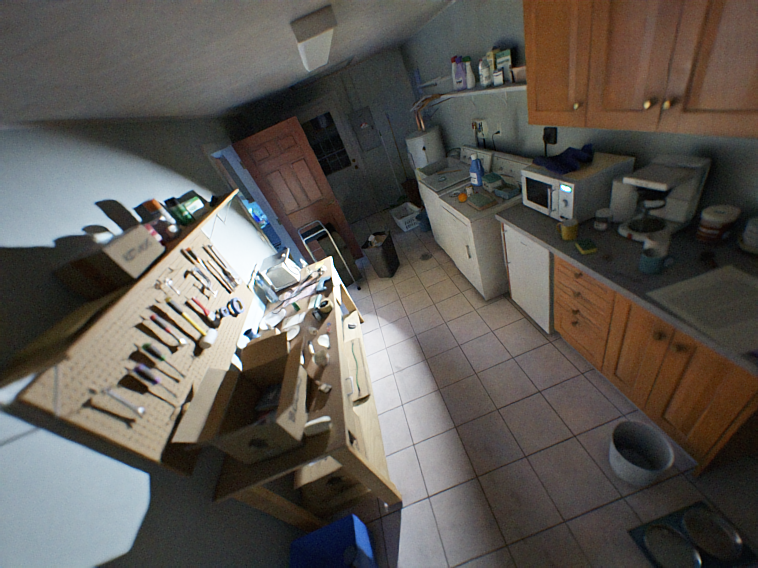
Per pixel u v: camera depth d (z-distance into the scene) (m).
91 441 0.858
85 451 0.835
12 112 0.940
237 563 1.143
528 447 1.643
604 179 1.499
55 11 0.584
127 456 0.932
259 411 1.342
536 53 1.495
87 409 0.862
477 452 1.713
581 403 1.724
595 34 1.164
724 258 1.143
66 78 0.876
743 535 1.151
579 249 1.458
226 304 1.765
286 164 3.328
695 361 1.068
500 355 2.170
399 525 1.568
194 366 1.322
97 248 0.953
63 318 0.878
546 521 1.380
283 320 2.030
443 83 3.342
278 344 1.408
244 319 1.887
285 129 3.146
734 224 1.161
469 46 2.555
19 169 0.983
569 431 1.634
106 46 0.796
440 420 1.942
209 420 1.151
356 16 1.632
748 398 0.933
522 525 1.398
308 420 1.290
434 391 2.129
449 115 3.550
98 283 0.957
